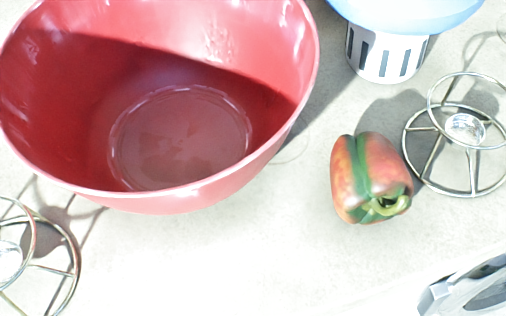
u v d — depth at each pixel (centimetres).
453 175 56.4
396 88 63.6
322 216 53.2
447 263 50.5
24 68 48.6
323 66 65.5
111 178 53.6
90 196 39.8
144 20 58.7
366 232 52.2
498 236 52.1
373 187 47.6
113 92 58.9
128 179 54.4
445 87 63.9
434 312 95.4
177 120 59.3
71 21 53.6
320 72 64.9
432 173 56.5
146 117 59.5
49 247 50.0
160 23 59.4
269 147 41.8
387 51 59.3
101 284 48.0
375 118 60.8
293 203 54.0
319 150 58.0
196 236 51.4
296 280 49.0
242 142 57.7
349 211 48.7
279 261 50.1
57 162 47.7
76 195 53.6
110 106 58.5
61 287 47.6
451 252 51.0
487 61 66.8
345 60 66.2
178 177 54.9
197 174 55.1
